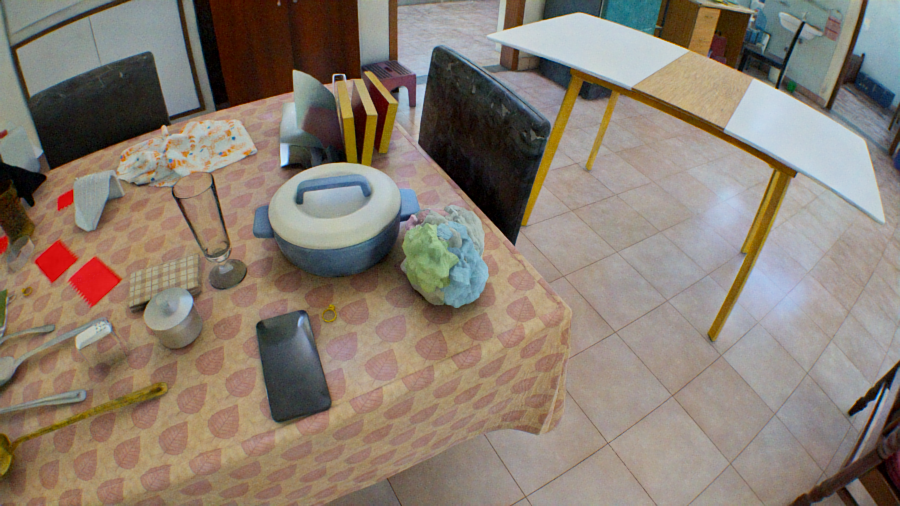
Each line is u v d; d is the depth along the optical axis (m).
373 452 0.585
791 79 3.979
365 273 0.636
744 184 2.296
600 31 1.622
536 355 0.624
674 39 3.235
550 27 1.583
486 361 0.562
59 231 0.665
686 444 1.193
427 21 4.127
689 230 1.941
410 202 0.660
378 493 1.079
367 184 0.619
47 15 1.369
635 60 1.384
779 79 3.113
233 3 1.821
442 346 0.554
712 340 1.466
